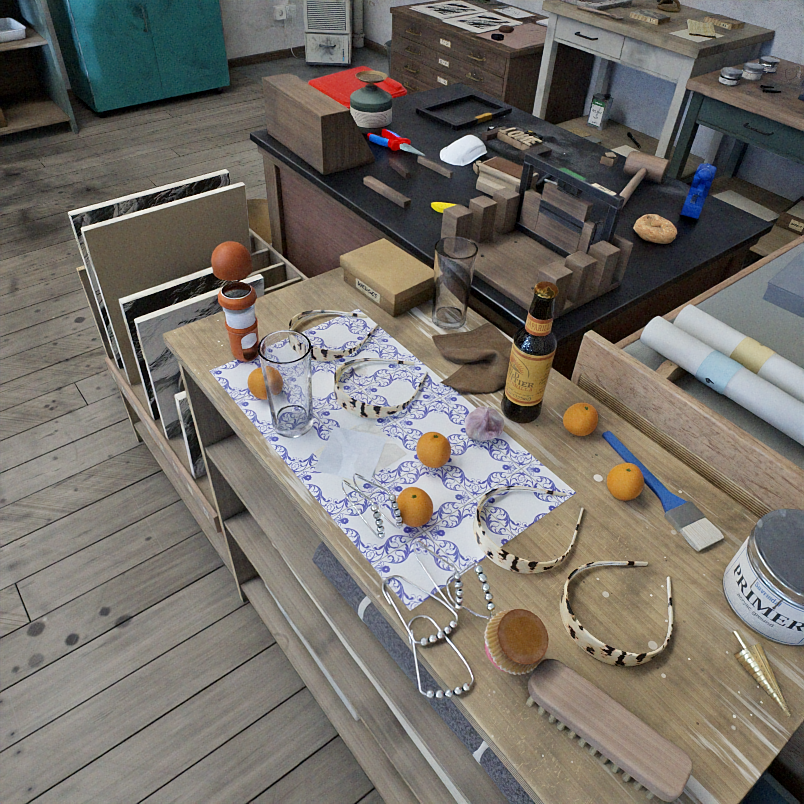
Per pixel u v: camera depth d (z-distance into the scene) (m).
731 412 1.031
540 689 0.661
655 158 1.584
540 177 1.613
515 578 0.803
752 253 3.156
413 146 1.717
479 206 1.296
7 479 1.998
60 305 2.641
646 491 0.909
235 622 1.695
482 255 1.308
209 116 4.119
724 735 0.676
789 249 1.414
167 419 1.612
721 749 0.666
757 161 3.252
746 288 1.291
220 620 1.697
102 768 1.432
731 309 1.236
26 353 2.422
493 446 0.958
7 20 3.611
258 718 1.525
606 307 1.224
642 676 0.719
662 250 1.383
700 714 0.691
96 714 1.514
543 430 0.987
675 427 0.977
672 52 2.773
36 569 1.781
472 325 1.167
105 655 1.617
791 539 0.738
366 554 0.818
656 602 0.786
